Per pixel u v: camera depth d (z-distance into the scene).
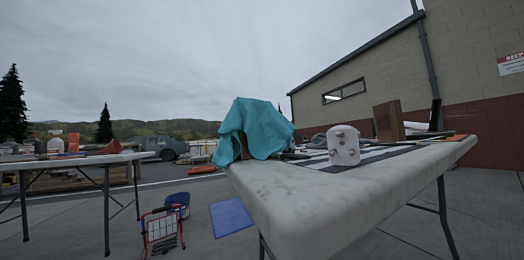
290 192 0.117
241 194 0.180
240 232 1.042
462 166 2.037
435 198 1.222
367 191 0.112
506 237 0.668
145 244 0.881
